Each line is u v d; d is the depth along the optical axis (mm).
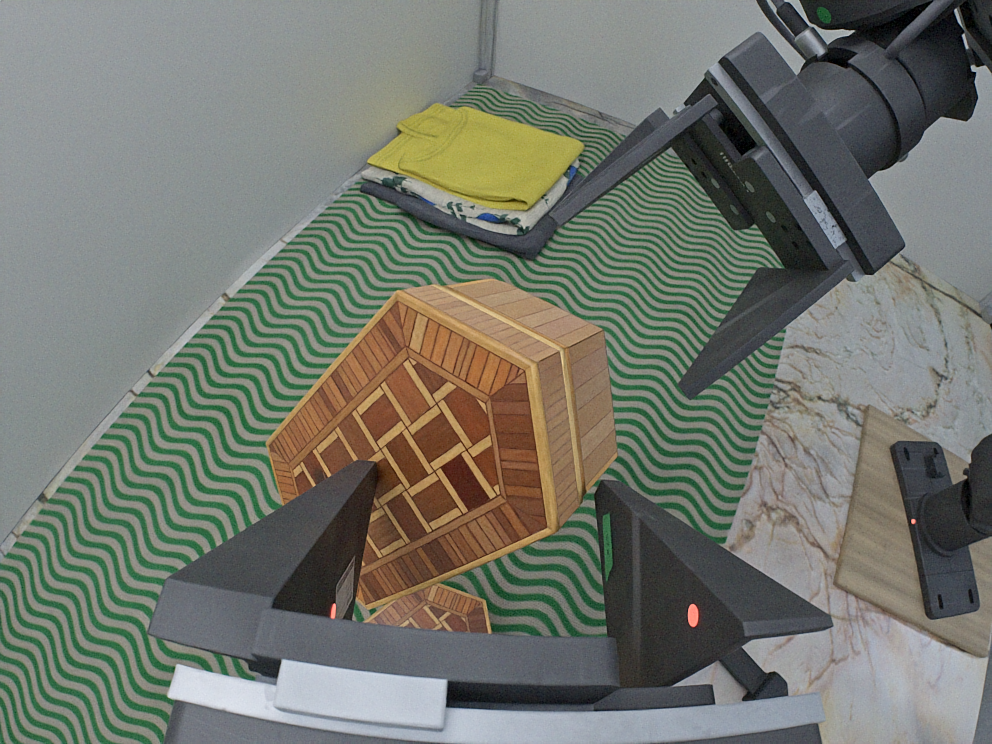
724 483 444
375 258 569
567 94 767
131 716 311
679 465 453
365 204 617
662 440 466
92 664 327
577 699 71
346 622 66
